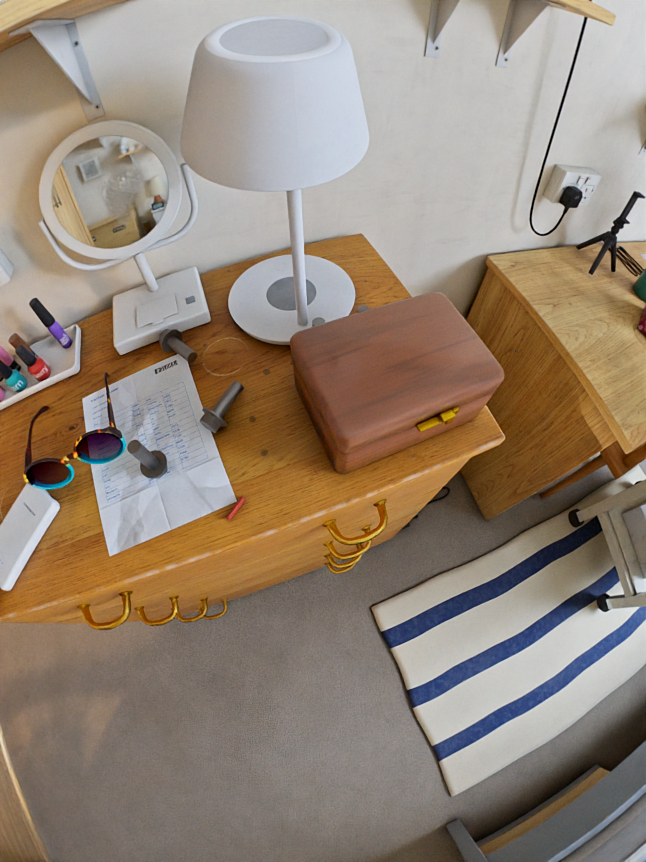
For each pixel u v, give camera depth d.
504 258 0.757
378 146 0.464
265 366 0.470
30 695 0.937
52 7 0.088
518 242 0.767
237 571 0.608
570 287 0.726
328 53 0.185
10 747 0.829
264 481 0.405
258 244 0.566
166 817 0.794
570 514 1.205
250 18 0.188
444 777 0.865
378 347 0.363
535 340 0.733
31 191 0.320
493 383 0.351
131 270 0.506
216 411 0.413
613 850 0.389
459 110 0.427
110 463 0.413
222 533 0.380
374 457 0.393
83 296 0.502
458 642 1.063
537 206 0.667
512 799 0.810
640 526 0.918
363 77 0.353
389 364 0.354
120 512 0.387
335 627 1.099
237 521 0.386
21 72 0.190
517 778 0.844
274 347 0.483
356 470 0.410
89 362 0.482
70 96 0.247
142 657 1.040
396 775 0.884
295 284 0.411
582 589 1.111
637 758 0.623
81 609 0.442
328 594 1.144
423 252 0.714
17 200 0.319
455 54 0.335
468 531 1.224
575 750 0.862
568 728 0.903
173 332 0.462
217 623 1.100
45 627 1.056
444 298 0.395
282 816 0.822
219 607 1.123
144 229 0.401
